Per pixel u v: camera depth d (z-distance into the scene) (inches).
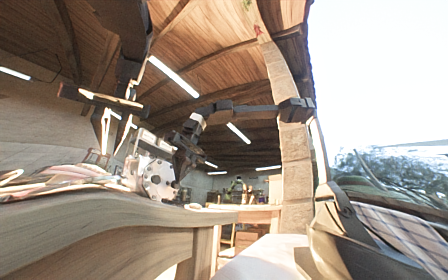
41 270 5.63
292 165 33.09
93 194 5.89
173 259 9.42
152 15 60.86
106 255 6.61
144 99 159.19
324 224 10.46
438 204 353.50
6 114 114.57
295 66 77.94
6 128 113.07
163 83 116.46
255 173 302.21
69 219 4.73
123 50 7.87
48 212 4.52
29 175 107.14
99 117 7.35
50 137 121.05
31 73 126.13
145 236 8.17
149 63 99.17
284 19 52.27
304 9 50.13
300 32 55.55
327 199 33.38
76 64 105.02
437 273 23.08
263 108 16.21
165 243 9.28
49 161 118.45
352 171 438.42
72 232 4.77
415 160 359.30
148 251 8.08
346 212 9.00
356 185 31.78
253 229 52.80
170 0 54.09
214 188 343.17
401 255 8.73
